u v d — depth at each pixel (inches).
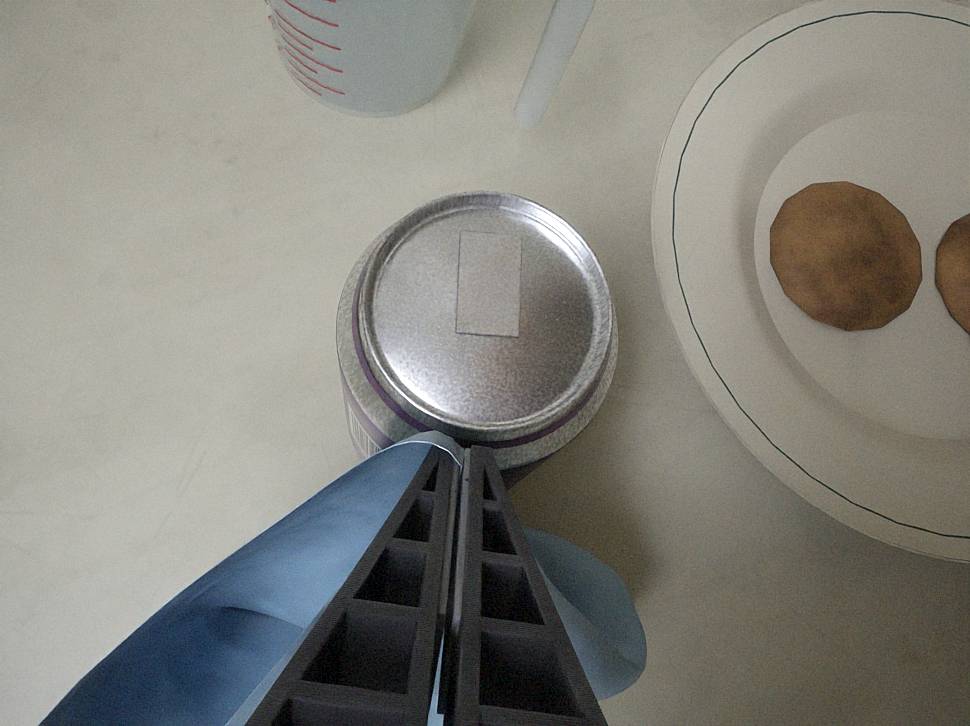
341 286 11.94
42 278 11.42
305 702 3.51
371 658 4.21
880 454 11.63
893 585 11.83
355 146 12.55
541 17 13.59
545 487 11.56
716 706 11.08
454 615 4.26
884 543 11.98
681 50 13.77
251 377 11.43
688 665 11.17
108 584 10.51
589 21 13.69
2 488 10.65
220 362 11.43
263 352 11.54
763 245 12.77
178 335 11.45
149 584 10.57
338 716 3.53
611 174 12.99
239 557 7.58
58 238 11.59
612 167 13.03
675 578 11.46
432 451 6.01
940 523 11.39
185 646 9.37
